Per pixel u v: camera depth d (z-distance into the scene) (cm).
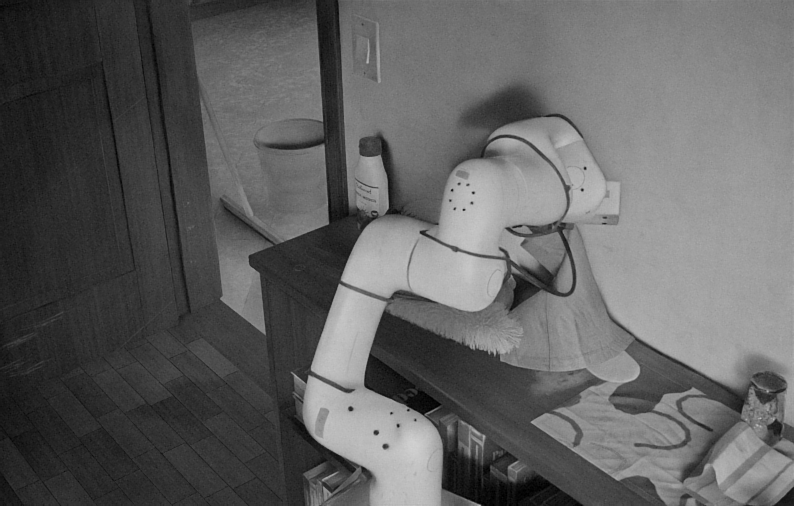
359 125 212.2
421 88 192.3
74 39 267.3
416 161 200.6
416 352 165.5
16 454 271.4
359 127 212.4
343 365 120.9
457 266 113.3
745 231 144.5
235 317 323.6
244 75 507.7
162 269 309.4
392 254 118.0
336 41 207.4
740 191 143.0
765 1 130.8
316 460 220.6
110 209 291.5
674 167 151.0
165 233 305.8
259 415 281.6
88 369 303.0
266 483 258.4
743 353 151.5
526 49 167.5
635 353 162.6
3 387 289.1
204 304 329.7
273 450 269.0
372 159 191.3
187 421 280.6
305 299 181.7
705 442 143.8
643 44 148.5
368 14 198.0
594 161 130.8
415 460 113.6
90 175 283.9
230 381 295.3
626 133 156.3
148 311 311.5
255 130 448.9
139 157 291.4
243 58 529.0
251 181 406.0
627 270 165.0
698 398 152.2
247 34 561.9
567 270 157.5
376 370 202.8
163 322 316.4
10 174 269.1
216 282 329.5
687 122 146.6
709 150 145.1
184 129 302.8
